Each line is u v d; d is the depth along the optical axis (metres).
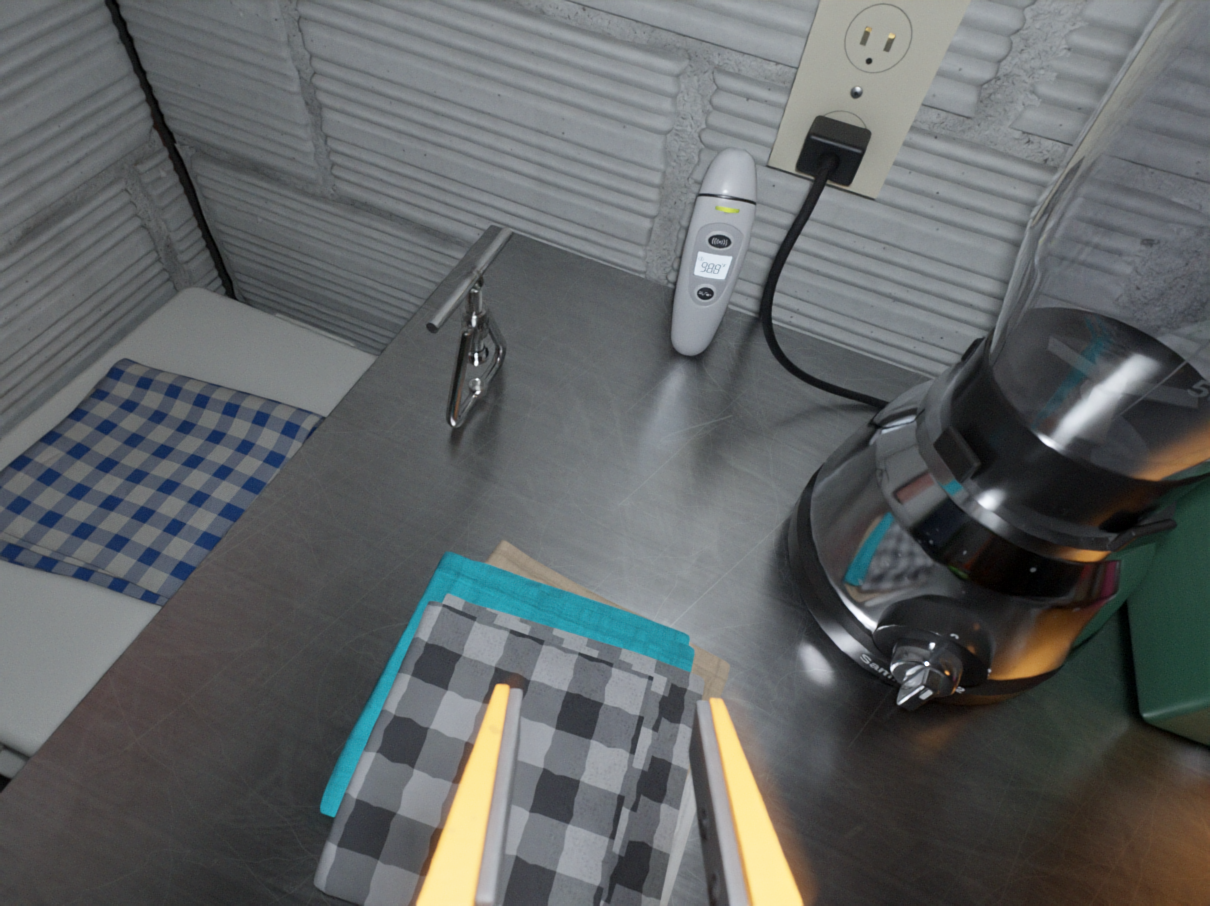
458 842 0.082
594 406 0.519
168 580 0.564
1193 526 0.436
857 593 0.386
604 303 0.583
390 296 0.763
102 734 0.364
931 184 0.467
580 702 0.378
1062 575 0.327
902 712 0.410
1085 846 0.378
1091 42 0.384
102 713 0.370
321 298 0.809
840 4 0.384
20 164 0.599
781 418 0.530
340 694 0.386
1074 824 0.384
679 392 0.535
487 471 0.478
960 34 0.402
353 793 0.341
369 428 0.489
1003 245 0.479
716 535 0.466
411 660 0.379
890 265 0.520
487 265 0.434
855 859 0.364
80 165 0.646
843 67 0.405
